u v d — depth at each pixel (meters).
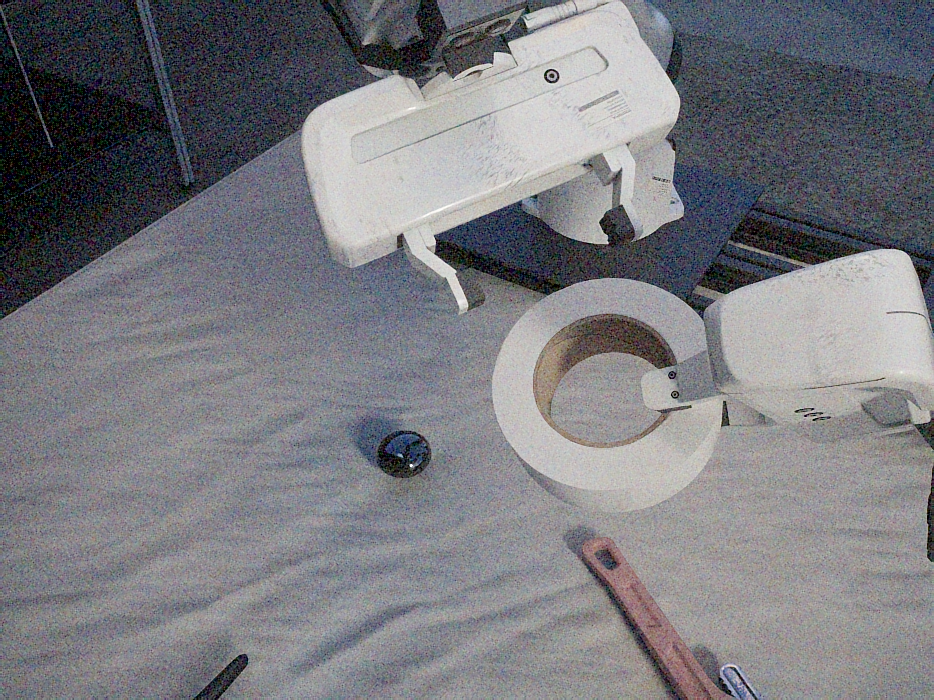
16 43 3.439
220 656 0.670
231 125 2.997
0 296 2.316
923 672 0.649
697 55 3.339
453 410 0.858
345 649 0.672
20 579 0.724
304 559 0.733
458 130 0.448
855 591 0.700
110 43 3.535
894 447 0.811
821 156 2.765
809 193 2.608
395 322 0.959
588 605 0.696
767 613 0.687
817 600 0.695
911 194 2.592
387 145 0.446
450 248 1.032
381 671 0.658
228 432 0.842
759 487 0.780
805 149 2.799
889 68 3.220
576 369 0.898
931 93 3.068
